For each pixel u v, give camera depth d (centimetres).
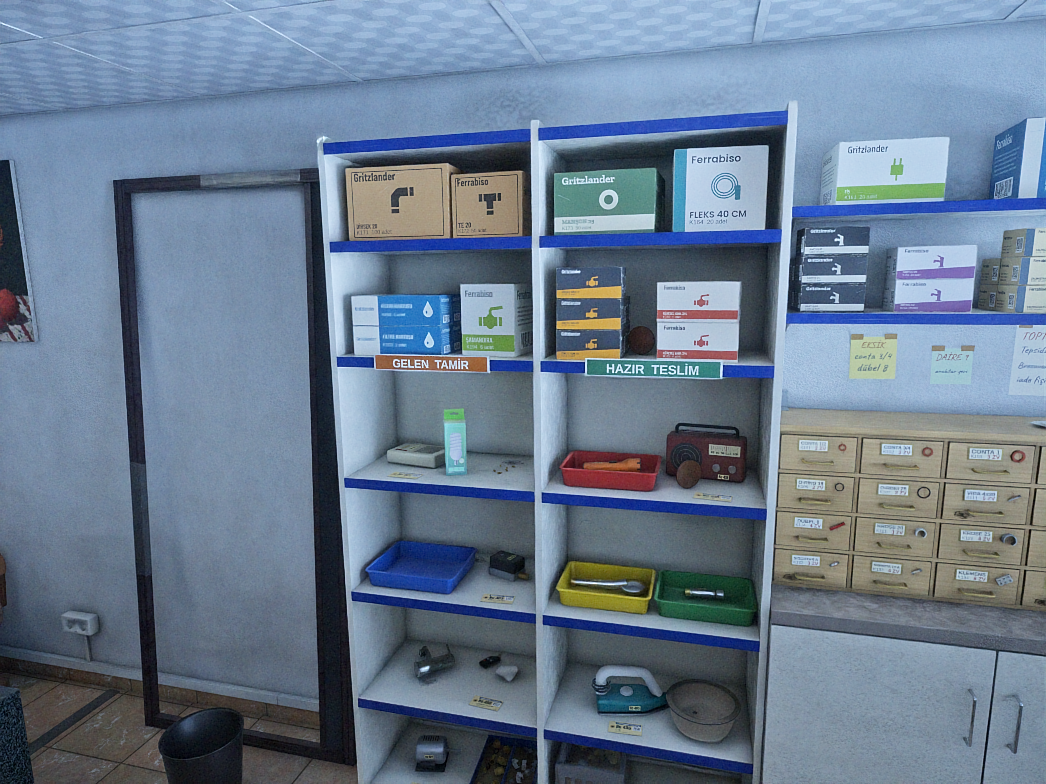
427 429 224.3
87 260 251.5
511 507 221.2
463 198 176.4
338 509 229.1
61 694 281.8
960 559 166.8
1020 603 165.7
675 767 222.3
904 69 173.5
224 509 255.0
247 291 235.8
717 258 191.1
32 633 294.0
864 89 176.6
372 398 209.3
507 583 204.5
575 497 176.6
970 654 156.3
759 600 175.3
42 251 256.2
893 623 159.7
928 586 169.9
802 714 169.2
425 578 196.9
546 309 177.5
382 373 215.3
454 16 159.3
